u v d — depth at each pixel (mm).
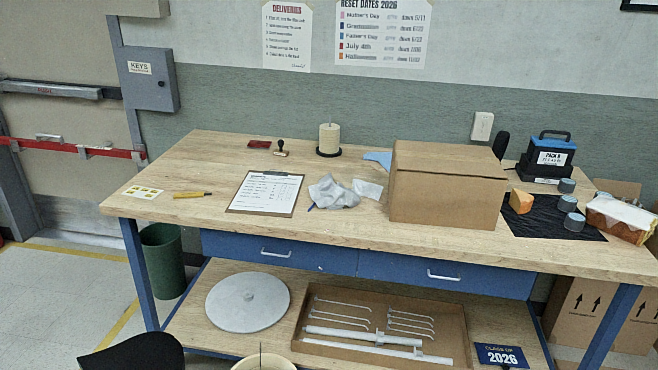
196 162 1722
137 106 1969
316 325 1875
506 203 1511
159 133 2103
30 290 2285
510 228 1369
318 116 1915
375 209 1446
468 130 1828
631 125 1703
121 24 1864
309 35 1747
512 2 1566
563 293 1975
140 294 1653
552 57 1632
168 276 2177
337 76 1811
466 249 1262
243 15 1755
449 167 1304
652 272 1197
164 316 2155
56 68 2193
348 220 1380
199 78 1924
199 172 1644
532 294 2189
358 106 1860
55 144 2182
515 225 1386
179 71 1924
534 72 1669
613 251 1279
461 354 1764
